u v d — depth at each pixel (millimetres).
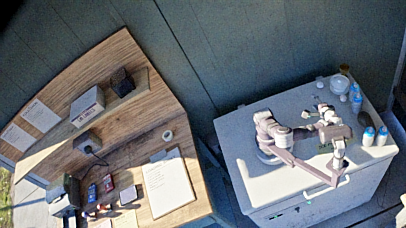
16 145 988
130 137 1379
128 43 879
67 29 697
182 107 1338
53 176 1350
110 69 948
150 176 1284
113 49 870
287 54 1276
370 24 1196
